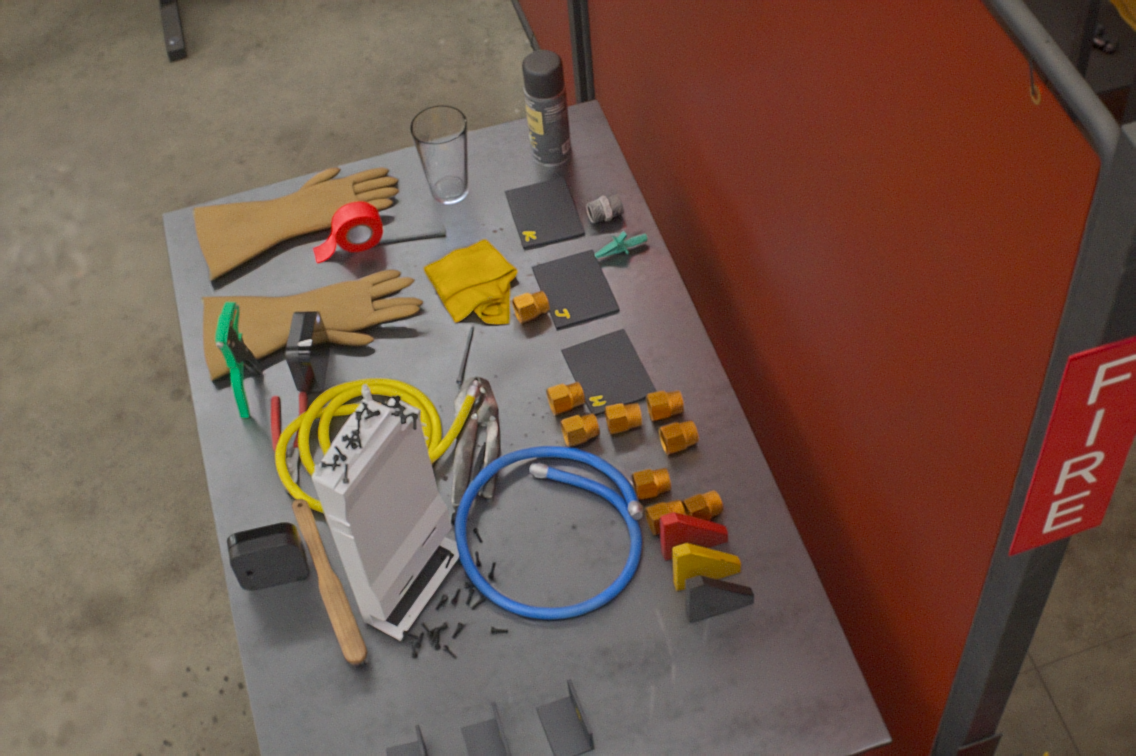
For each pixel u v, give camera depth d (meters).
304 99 3.975
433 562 2.066
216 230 2.438
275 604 2.040
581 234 2.414
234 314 2.166
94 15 4.285
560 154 2.501
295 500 2.096
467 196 2.488
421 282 2.379
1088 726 2.750
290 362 2.193
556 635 1.985
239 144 3.886
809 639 1.955
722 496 2.100
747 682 1.924
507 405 2.221
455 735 1.906
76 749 2.862
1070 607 2.910
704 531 2.013
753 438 2.156
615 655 1.961
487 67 3.999
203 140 3.907
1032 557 1.431
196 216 2.466
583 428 2.142
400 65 4.030
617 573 2.037
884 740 1.859
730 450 2.146
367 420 1.760
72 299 3.595
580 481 2.113
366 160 2.557
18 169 3.899
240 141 3.893
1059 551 1.441
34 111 4.040
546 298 2.299
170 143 3.910
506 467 2.155
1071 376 1.193
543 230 2.421
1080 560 2.973
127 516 3.196
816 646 1.948
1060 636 2.873
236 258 2.407
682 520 1.983
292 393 2.261
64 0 4.346
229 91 4.020
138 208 3.770
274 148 3.866
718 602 1.960
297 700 1.949
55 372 3.457
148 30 4.217
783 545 2.045
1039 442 1.339
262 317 2.318
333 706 1.941
